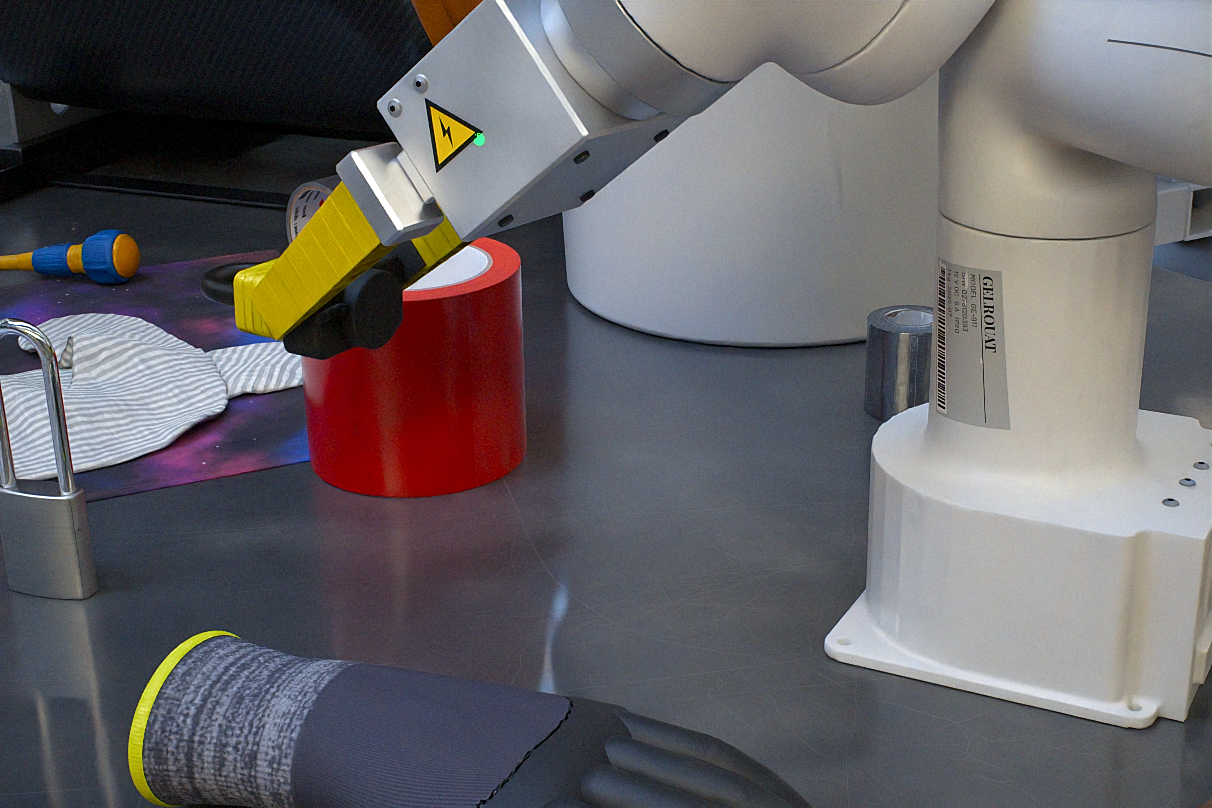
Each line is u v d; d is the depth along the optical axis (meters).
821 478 0.877
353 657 0.725
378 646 0.733
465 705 0.589
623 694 0.694
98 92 1.371
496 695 0.599
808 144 0.996
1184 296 1.120
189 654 0.616
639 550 0.809
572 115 0.602
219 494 0.875
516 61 0.607
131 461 0.913
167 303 1.149
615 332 1.081
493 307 0.851
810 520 0.834
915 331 0.922
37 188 1.423
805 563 0.793
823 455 0.903
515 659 0.720
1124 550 0.644
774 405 0.967
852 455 0.902
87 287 1.183
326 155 1.510
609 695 0.693
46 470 0.895
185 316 1.124
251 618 0.757
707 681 0.701
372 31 1.211
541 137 0.609
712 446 0.917
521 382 0.891
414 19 1.193
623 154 0.658
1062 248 0.643
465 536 0.826
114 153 1.503
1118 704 0.667
